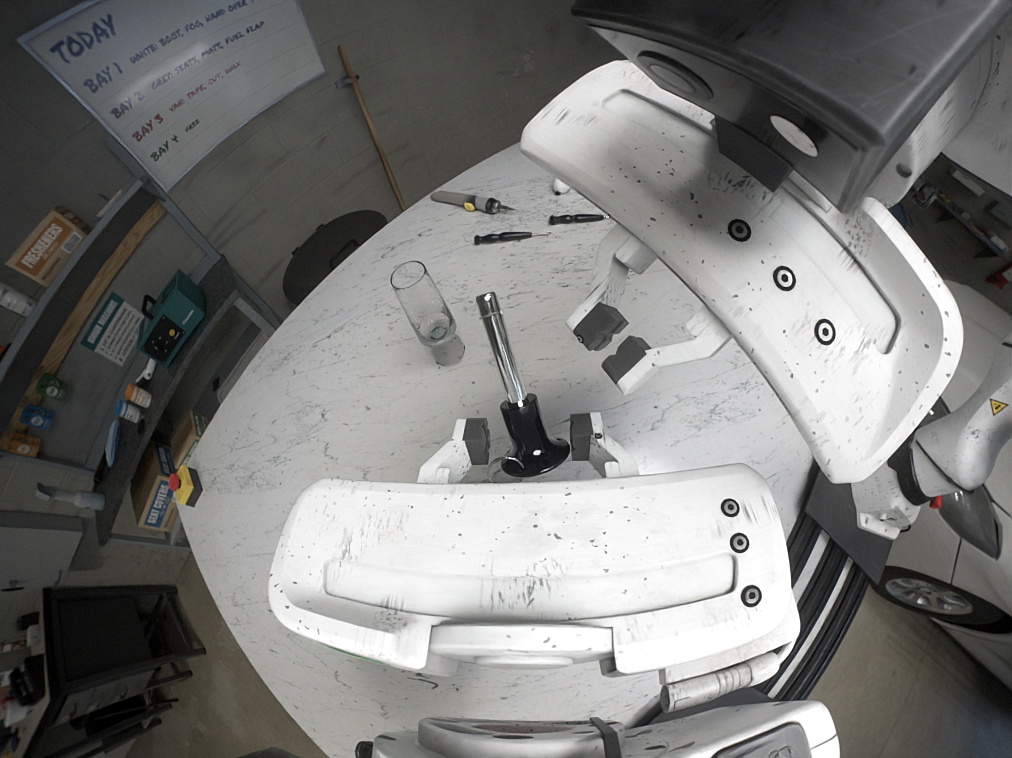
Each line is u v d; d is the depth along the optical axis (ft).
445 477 0.450
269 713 2.845
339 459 1.633
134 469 1.845
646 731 0.231
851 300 0.207
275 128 2.299
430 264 2.073
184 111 1.213
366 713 1.063
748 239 0.265
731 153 0.221
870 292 0.190
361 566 0.329
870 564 0.937
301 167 3.050
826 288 0.220
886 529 0.962
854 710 1.892
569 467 1.531
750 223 0.259
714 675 0.217
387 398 1.739
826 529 1.095
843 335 0.215
